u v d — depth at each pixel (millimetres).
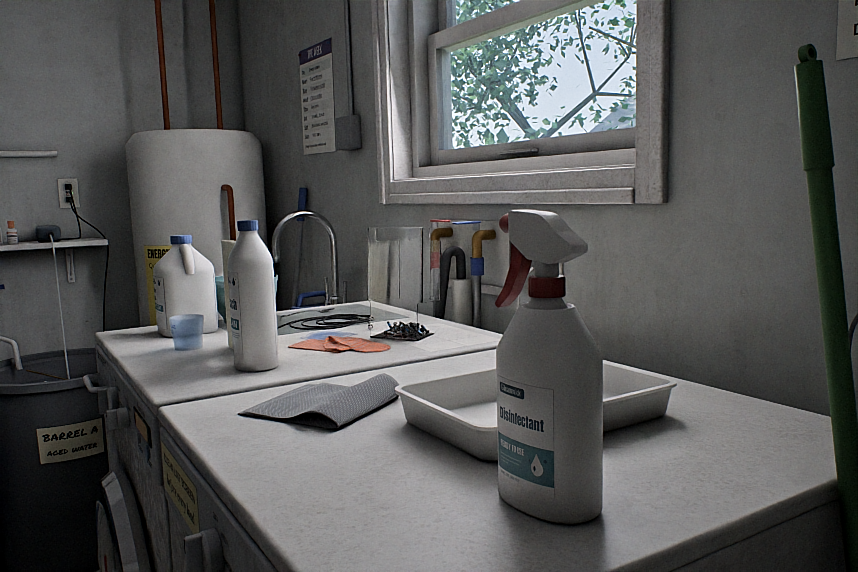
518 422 641
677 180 1207
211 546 746
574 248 606
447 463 777
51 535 2394
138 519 1259
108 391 1353
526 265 666
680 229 1211
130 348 1436
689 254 1200
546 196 1467
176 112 3000
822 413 1029
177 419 962
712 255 1162
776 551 658
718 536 611
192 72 3018
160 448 1058
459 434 801
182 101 3008
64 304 2849
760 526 641
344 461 792
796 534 673
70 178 2818
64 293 2845
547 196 1464
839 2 954
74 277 2849
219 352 1373
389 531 625
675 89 1193
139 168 2581
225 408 1006
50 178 2782
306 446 843
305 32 2488
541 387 617
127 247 2950
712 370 1183
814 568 695
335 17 2273
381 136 2055
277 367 1238
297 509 675
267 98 2875
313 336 1494
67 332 2864
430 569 560
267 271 1199
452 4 1999
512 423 648
